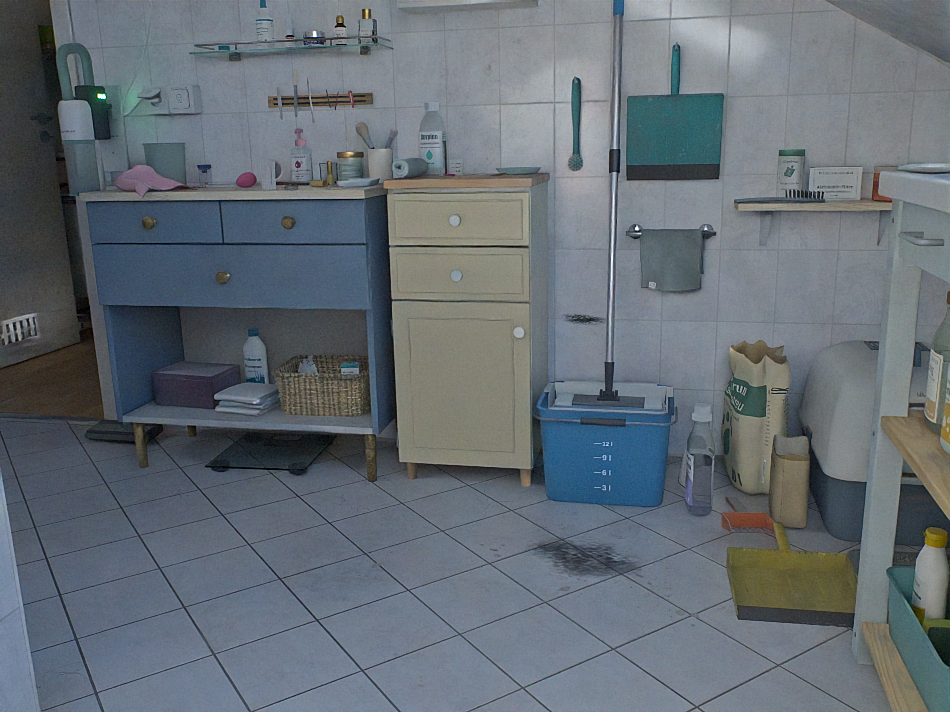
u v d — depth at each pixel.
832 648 1.583
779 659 1.554
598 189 2.424
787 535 2.033
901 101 2.215
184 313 2.775
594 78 2.356
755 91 2.280
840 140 2.266
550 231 2.481
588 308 2.511
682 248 2.350
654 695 1.462
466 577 1.872
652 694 1.465
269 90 2.553
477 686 1.497
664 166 2.329
